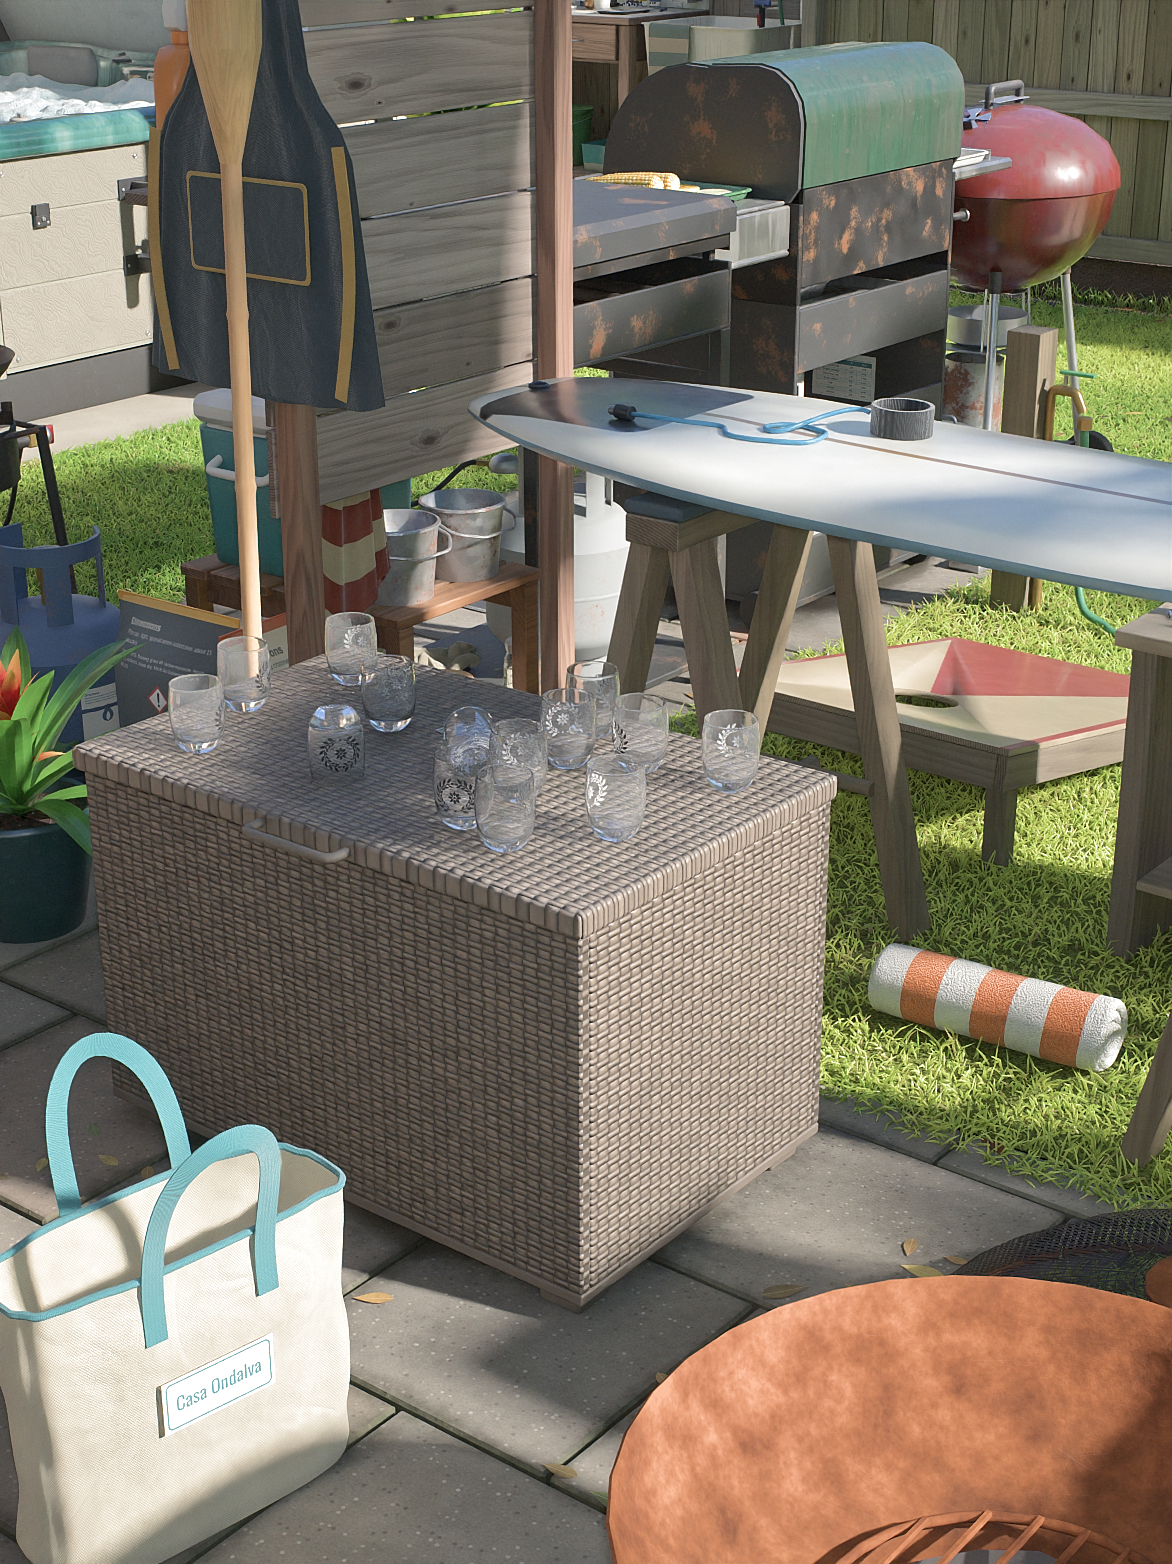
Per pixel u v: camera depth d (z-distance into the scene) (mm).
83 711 4122
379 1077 2815
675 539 3175
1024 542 2847
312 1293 2398
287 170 3272
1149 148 8230
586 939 2547
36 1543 2324
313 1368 2434
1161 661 3437
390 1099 2814
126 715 4035
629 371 4669
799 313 4809
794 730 4017
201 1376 2317
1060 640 5014
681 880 2652
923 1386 2171
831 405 3459
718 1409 2086
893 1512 2113
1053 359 5000
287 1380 2410
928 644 4690
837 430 3311
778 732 4037
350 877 2739
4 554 4074
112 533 5747
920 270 5284
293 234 3289
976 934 3699
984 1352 2181
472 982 2664
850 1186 3013
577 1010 2573
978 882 3858
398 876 2670
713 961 2768
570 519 4060
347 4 3427
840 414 3401
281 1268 2358
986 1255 2868
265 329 3398
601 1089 2640
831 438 3267
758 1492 2077
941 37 8592
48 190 6704
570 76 3788
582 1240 2683
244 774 2886
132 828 2968
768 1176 3036
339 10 3417
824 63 4768
